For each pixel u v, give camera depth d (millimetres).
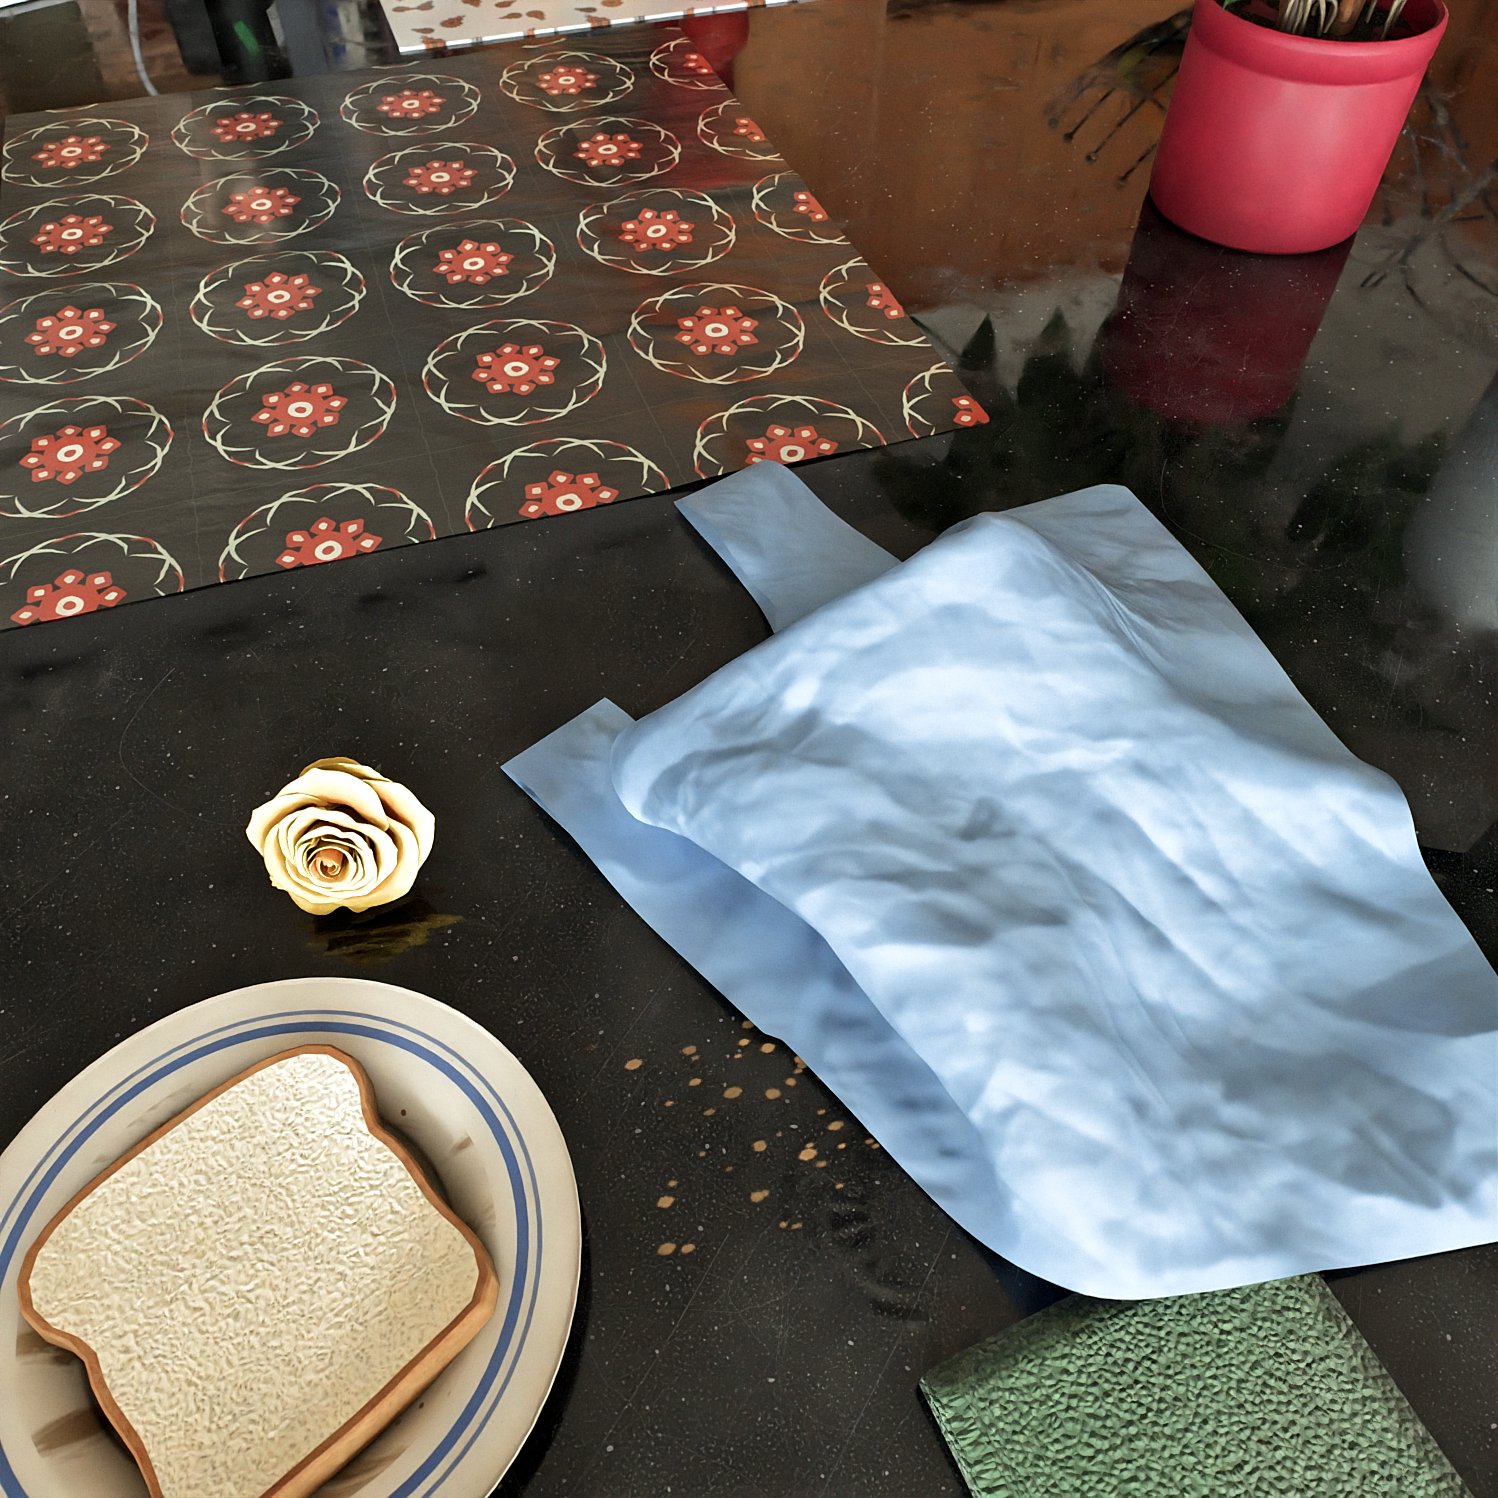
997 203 790
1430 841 473
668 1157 393
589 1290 367
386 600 554
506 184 801
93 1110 384
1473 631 545
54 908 450
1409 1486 326
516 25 963
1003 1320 362
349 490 602
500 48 935
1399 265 744
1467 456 625
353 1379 333
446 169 814
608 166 816
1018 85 903
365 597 556
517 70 909
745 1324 361
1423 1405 348
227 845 469
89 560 569
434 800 483
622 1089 407
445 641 538
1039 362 677
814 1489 334
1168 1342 349
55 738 502
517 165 816
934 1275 370
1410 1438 333
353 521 588
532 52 934
